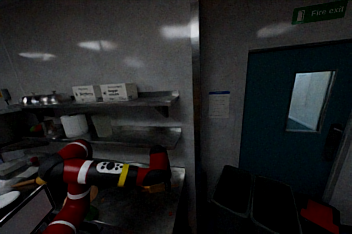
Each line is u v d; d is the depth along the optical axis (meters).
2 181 1.345
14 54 1.370
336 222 1.113
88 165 0.492
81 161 0.502
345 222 1.408
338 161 1.286
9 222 0.476
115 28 1.037
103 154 1.497
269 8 1.041
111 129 1.325
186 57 0.975
